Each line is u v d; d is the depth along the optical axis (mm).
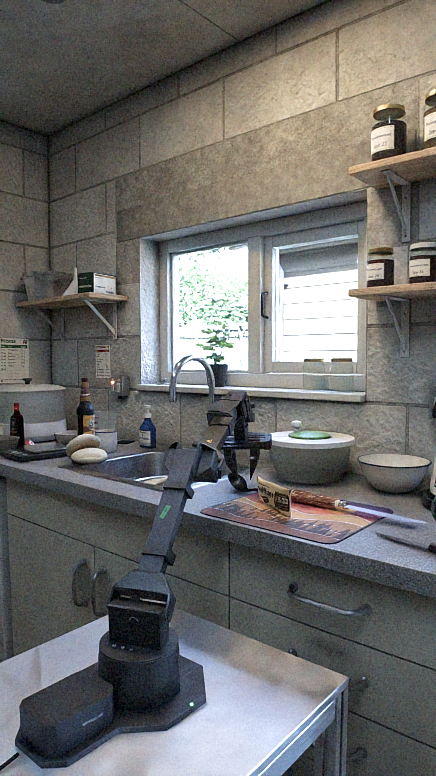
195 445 1119
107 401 2396
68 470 1677
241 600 1187
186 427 2081
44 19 1682
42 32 1752
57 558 1659
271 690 835
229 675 877
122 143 2246
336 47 1592
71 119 2423
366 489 1423
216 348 2008
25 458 1805
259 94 1781
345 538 1034
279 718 768
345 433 1640
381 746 975
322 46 1619
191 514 1211
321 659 1052
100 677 799
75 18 1681
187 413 2074
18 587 1833
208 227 2027
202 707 794
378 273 1402
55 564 1668
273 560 1118
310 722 776
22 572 1808
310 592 1062
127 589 846
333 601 1029
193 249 2188
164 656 792
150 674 776
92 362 2452
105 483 1502
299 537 1040
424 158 1284
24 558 1794
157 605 827
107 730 729
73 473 1633
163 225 2109
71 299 2201
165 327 2287
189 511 1227
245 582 1170
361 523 1122
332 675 874
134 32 1763
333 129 1615
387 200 1518
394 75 1480
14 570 1844
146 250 2237
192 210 2005
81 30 1746
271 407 1815
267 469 1687
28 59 1915
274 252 1953
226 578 1206
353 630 1003
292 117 1706
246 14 1670
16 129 2475
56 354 2641
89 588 1555
